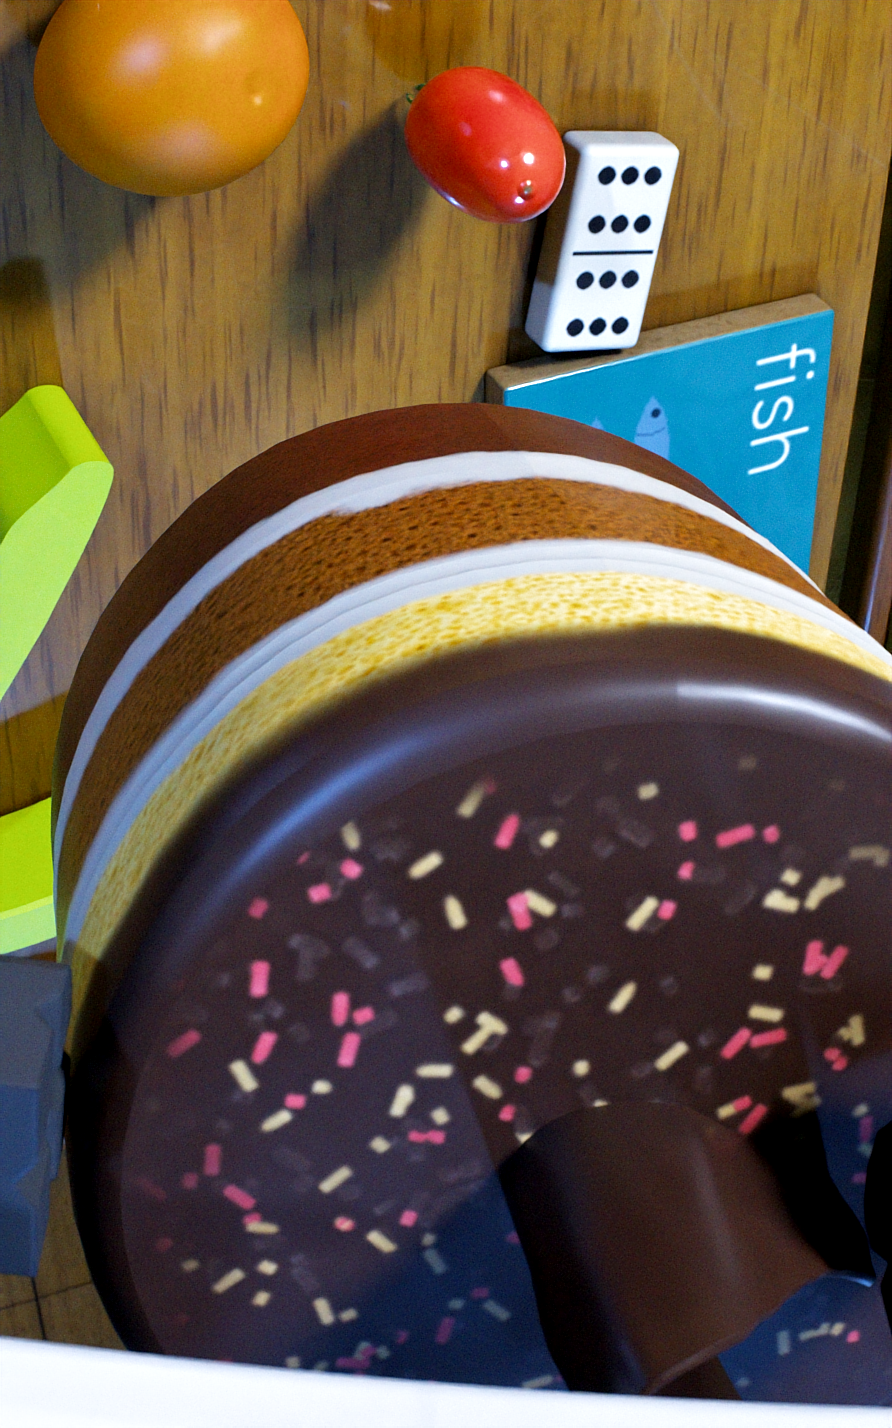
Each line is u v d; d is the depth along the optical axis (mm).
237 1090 152
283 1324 161
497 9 434
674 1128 155
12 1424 98
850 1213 160
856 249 517
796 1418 106
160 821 159
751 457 528
